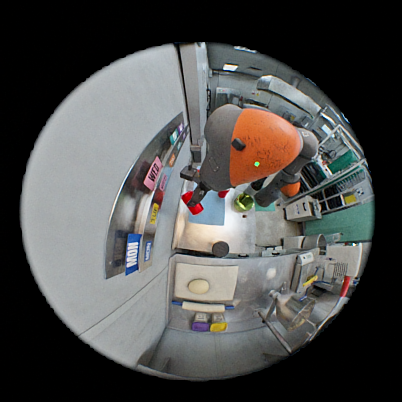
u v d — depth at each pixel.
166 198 0.350
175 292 0.424
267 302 0.335
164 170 0.236
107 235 0.101
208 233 0.533
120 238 0.131
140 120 0.107
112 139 0.075
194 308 0.339
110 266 0.095
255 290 0.396
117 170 0.110
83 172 0.051
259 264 0.458
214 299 0.395
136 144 0.132
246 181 0.131
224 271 0.457
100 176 0.080
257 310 0.316
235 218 0.549
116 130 0.072
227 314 0.347
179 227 0.529
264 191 0.654
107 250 0.097
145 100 0.080
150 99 0.089
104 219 0.098
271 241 1.252
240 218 0.547
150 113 0.120
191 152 0.665
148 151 0.175
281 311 0.134
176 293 0.422
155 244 0.283
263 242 1.266
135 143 0.128
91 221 0.074
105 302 0.053
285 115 1.140
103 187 0.090
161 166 0.223
